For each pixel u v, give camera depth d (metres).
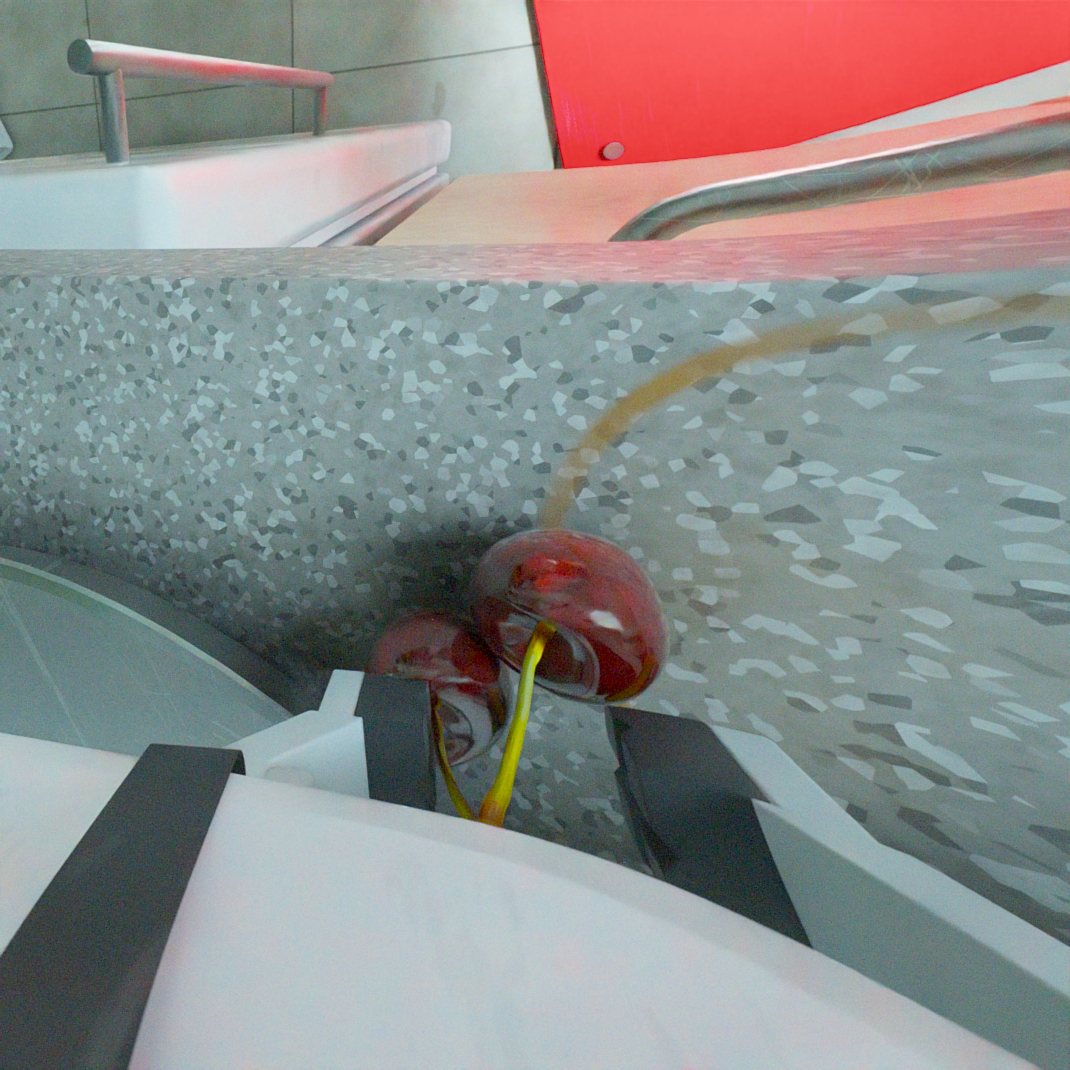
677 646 0.122
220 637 0.165
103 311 0.157
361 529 0.143
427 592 0.141
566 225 0.404
